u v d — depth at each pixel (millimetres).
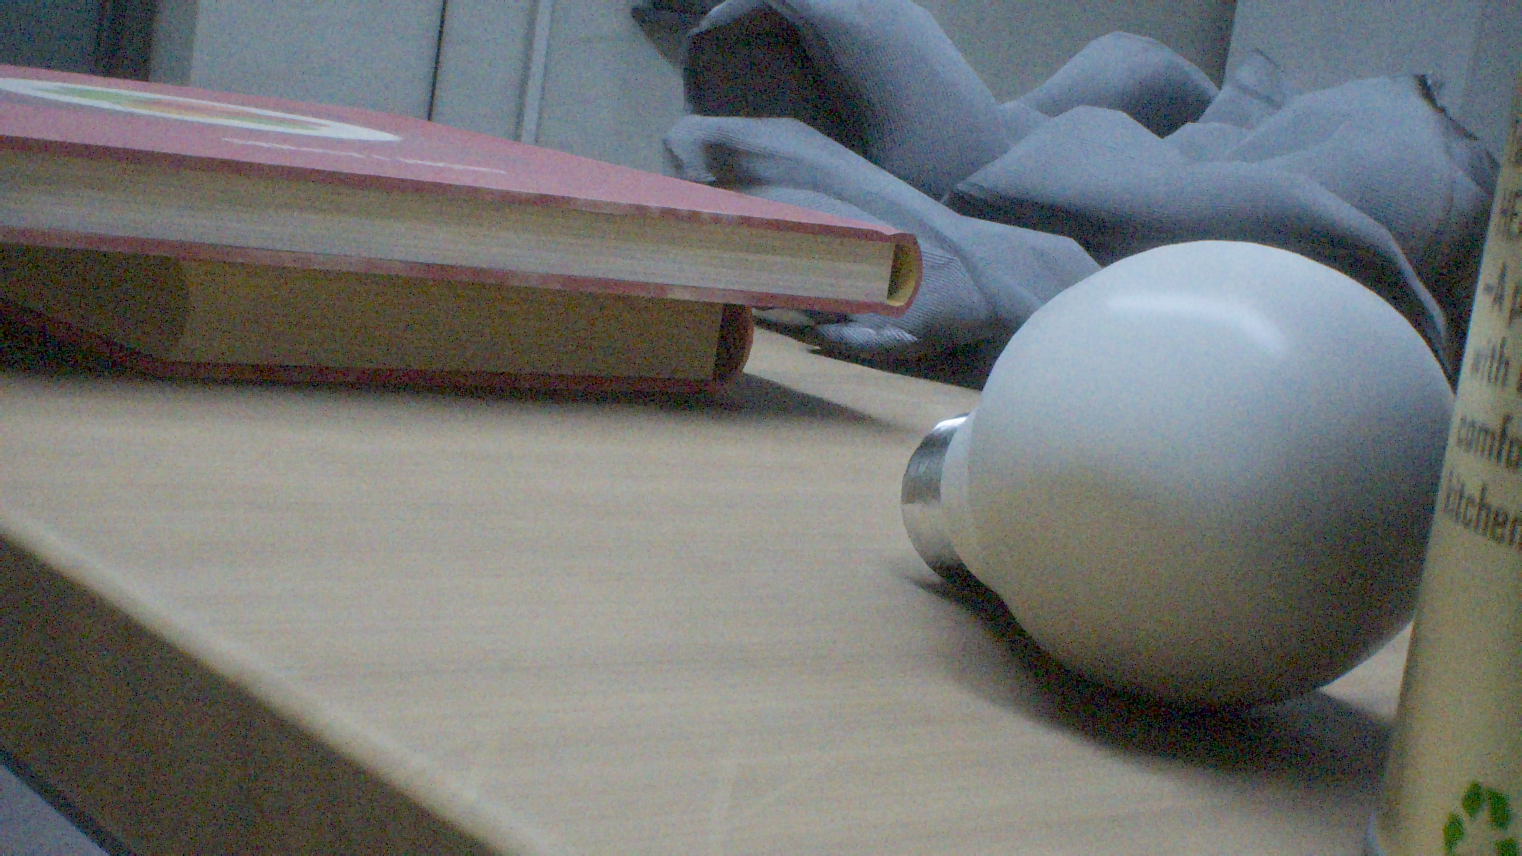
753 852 229
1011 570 301
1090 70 876
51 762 306
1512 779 229
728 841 231
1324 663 289
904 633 331
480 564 334
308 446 402
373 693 263
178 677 278
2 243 511
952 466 340
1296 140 757
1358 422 279
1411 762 246
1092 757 282
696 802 242
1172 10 4655
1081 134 677
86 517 326
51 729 306
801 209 548
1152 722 302
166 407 419
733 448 467
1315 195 662
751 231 501
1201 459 278
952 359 683
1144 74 883
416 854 237
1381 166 701
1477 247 703
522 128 3814
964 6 4335
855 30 692
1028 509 293
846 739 273
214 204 436
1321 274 292
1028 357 300
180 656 278
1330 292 289
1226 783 279
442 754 245
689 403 519
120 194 426
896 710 289
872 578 364
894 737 277
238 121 559
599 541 361
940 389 610
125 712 289
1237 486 277
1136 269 298
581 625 308
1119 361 286
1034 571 296
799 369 607
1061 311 301
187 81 3487
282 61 3560
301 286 469
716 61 714
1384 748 307
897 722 284
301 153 479
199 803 273
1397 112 725
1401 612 289
